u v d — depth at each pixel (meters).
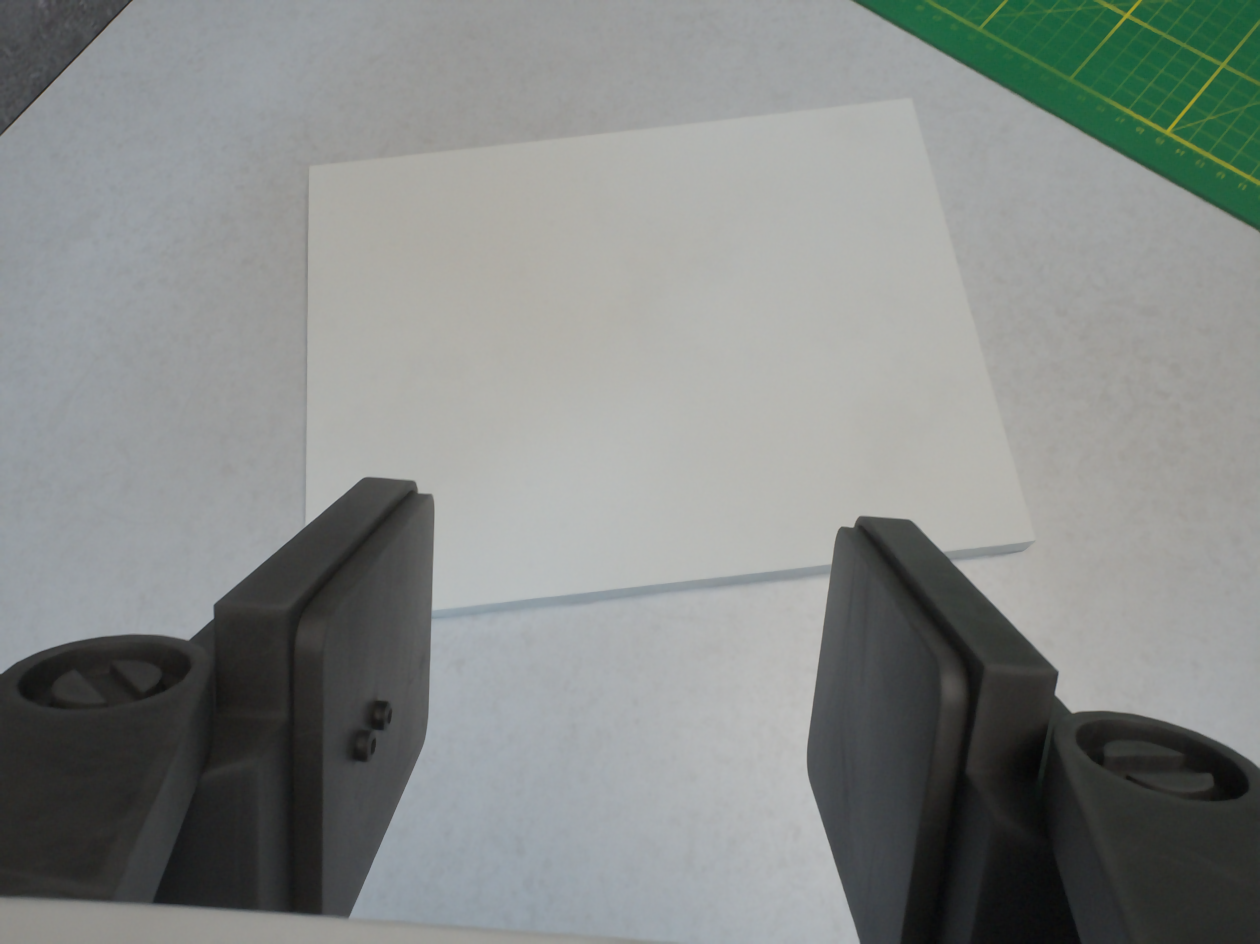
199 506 0.395
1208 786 0.058
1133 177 0.437
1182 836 0.051
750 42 0.474
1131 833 0.051
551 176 0.434
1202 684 0.355
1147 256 0.422
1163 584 0.369
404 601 0.092
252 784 0.062
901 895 0.072
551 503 0.377
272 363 0.418
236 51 0.484
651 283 0.412
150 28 0.492
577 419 0.390
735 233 0.420
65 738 0.052
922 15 0.473
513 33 0.482
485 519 0.375
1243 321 0.409
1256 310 0.410
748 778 0.348
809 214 0.422
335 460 0.387
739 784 0.348
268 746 0.064
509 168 0.437
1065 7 0.471
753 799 0.346
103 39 0.490
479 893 0.338
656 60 0.473
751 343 0.400
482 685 0.364
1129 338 0.408
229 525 0.392
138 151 0.463
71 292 0.435
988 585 0.371
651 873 0.338
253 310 0.428
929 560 0.087
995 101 0.456
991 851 0.062
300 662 0.067
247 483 0.398
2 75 0.458
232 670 0.066
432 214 0.429
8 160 0.464
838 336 0.399
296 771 0.069
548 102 0.465
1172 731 0.063
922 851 0.070
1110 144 0.442
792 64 0.468
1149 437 0.391
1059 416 0.396
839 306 0.405
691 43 0.476
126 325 0.428
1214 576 0.369
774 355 0.397
